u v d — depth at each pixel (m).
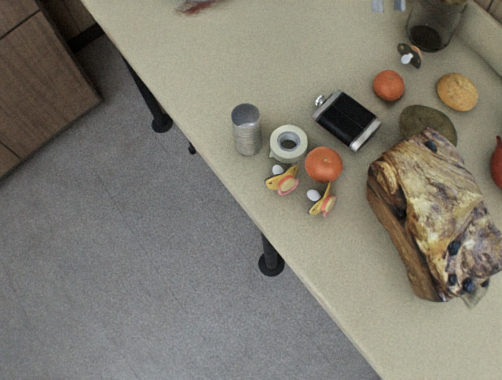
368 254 0.518
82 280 1.447
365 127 0.563
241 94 0.622
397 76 0.578
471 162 0.558
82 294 1.427
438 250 0.384
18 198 1.595
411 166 0.421
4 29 1.037
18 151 1.497
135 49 0.674
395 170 0.428
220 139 0.594
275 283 1.411
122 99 1.746
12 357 1.333
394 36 0.655
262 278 1.420
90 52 1.877
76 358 1.333
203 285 1.421
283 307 1.377
